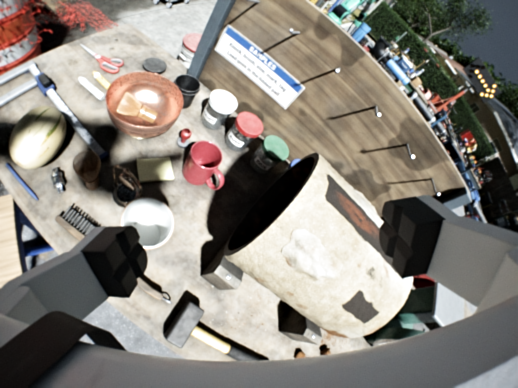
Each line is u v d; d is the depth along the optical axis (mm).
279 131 748
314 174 366
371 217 407
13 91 398
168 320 439
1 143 353
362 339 664
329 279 358
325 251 349
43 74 435
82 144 484
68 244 394
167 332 405
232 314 512
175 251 510
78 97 516
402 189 645
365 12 2070
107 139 523
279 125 731
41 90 451
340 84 543
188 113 683
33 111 340
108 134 529
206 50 626
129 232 65
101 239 58
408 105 482
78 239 390
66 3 1417
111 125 542
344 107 581
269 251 355
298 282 372
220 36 601
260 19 515
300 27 487
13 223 412
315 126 668
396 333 549
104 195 473
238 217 628
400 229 54
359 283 363
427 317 587
